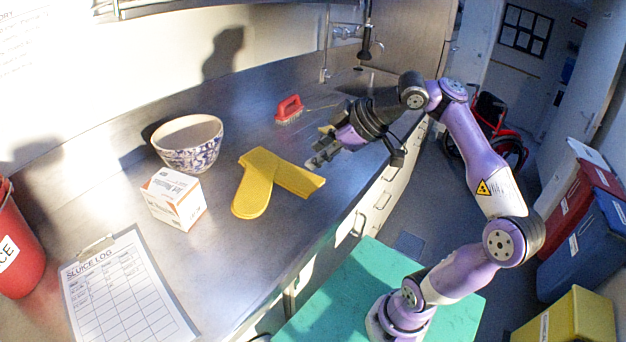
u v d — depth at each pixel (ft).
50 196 1.430
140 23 1.713
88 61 1.455
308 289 2.261
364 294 1.993
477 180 0.861
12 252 0.782
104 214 1.596
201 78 2.547
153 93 2.124
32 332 0.703
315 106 3.454
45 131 1.304
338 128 1.256
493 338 3.356
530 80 9.904
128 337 0.935
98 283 1.131
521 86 10.322
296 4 3.267
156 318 1.071
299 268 1.553
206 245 1.548
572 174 3.673
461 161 8.066
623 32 2.597
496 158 0.841
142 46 1.829
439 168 7.623
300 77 4.008
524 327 2.935
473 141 0.908
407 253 4.991
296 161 2.394
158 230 1.580
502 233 0.751
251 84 3.179
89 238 1.387
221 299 1.260
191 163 1.923
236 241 1.607
